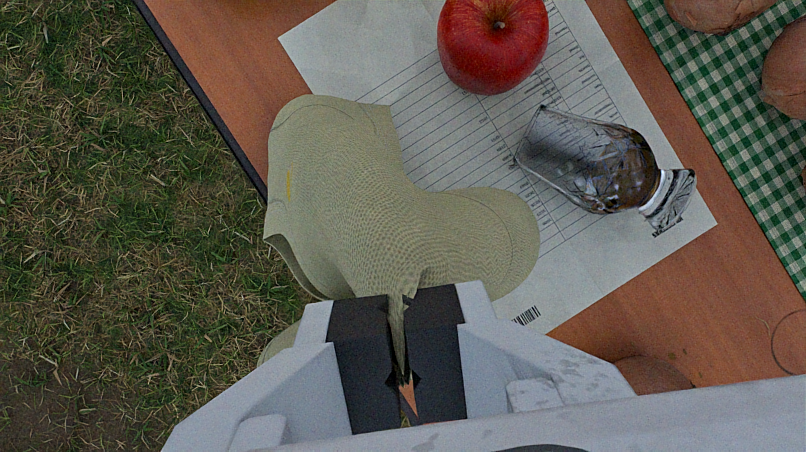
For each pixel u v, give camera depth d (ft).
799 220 1.337
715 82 1.312
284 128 1.101
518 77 1.129
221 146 3.646
